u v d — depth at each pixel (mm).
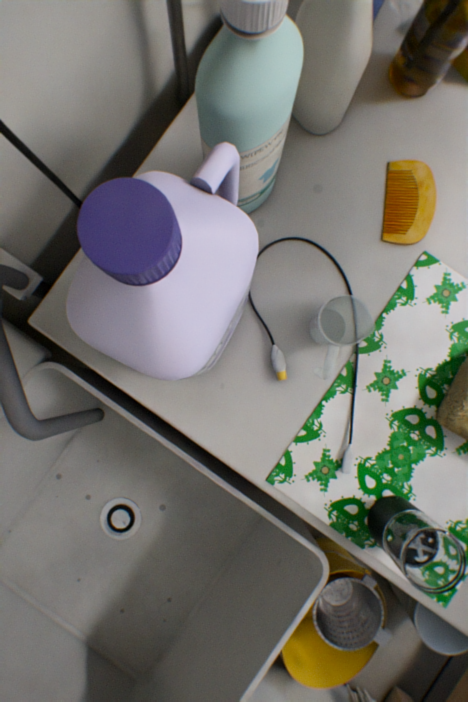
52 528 780
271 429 422
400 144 436
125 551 778
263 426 422
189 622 766
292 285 429
